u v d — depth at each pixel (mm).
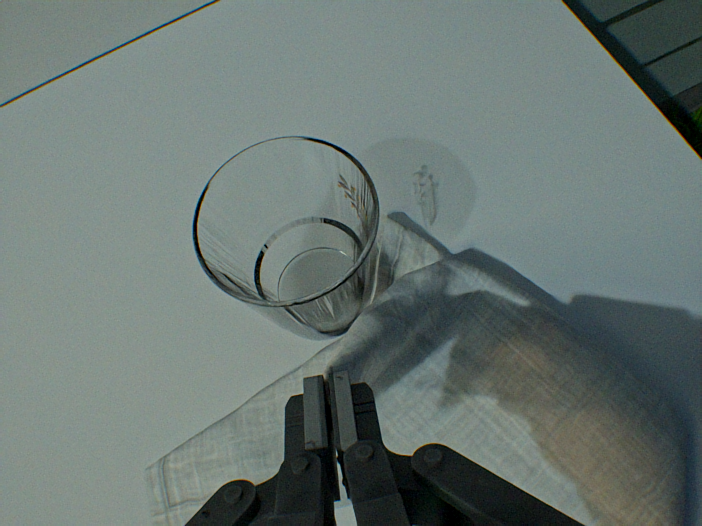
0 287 402
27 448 358
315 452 183
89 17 437
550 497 302
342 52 434
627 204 360
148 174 419
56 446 356
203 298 378
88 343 378
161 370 364
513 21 422
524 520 149
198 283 382
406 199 383
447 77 413
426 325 321
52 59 452
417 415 322
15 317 392
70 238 409
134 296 385
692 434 309
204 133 425
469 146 391
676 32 966
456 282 322
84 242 406
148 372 365
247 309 371
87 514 338
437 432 317
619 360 328
